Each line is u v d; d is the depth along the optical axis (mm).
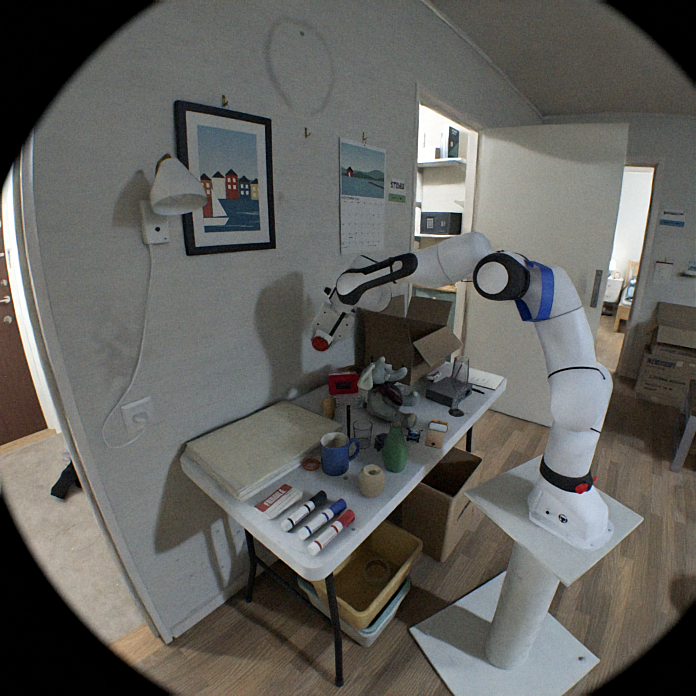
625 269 6346
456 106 1926
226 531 1258
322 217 1330
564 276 740
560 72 2233
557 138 2043
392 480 958
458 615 1260
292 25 1028
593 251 2104
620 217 6173
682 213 2816
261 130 1027
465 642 1158
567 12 1461
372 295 992
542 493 840
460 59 1881
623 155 1867
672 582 1304
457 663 1087
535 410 2583
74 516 1601
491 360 2684
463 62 1914
